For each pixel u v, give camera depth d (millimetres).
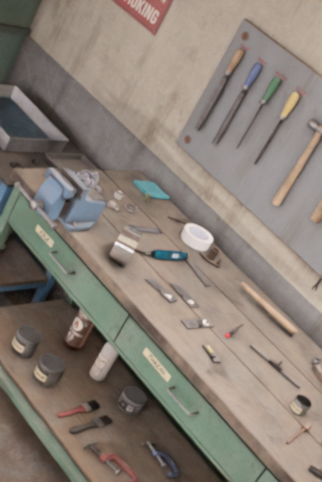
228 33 3276
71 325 3519
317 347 3047
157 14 3501
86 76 3791
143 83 3573
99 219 3075
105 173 3410
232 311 2977
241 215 3280
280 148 3126
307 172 3057
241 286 3159
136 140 3614
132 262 2935
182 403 2649
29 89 4046
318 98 3012
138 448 3239
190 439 3502
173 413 2678
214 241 3371
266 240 3211
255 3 3188
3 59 4052
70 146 3808
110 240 2988
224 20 3285
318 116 3015
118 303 2808
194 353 2655
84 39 3789
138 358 2761
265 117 3162
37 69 4002
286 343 2969
